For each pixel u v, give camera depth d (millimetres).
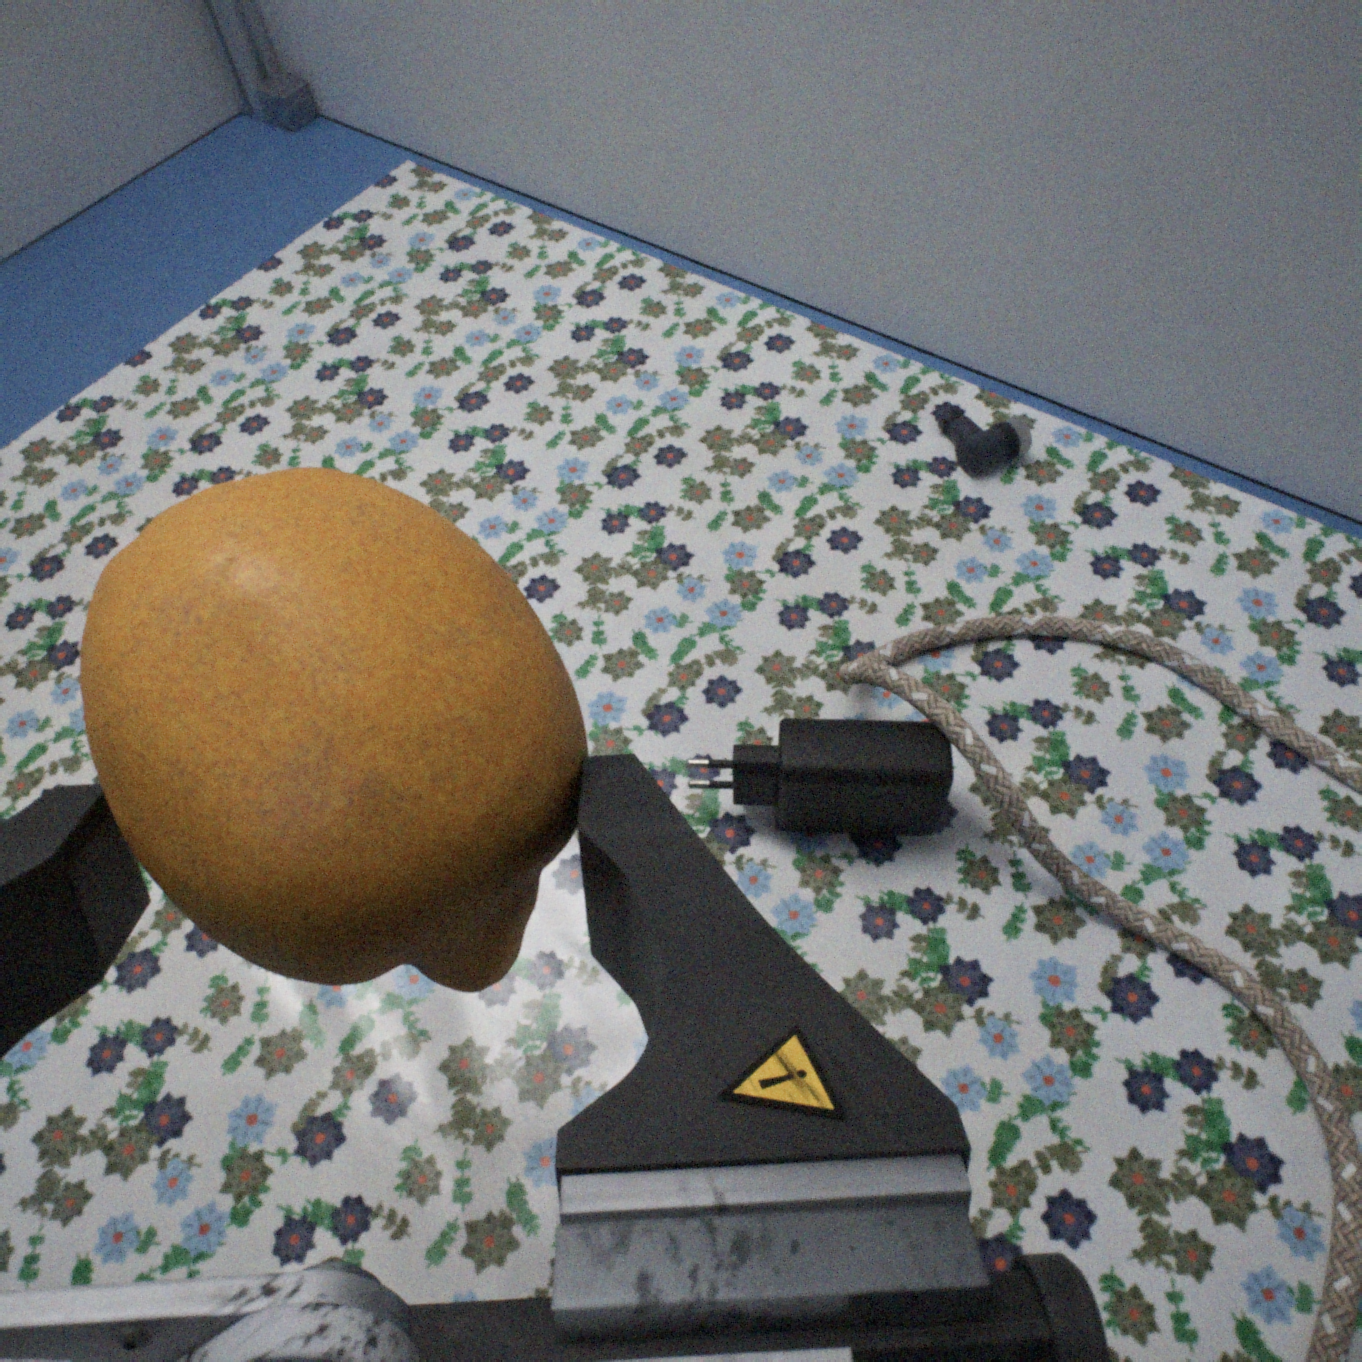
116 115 717
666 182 620
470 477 561
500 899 162
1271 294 455
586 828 154
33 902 153
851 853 430
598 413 582
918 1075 111
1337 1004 386
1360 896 407
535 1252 358
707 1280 96
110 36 690
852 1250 97
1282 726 439
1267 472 519
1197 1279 342
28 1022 156
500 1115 383
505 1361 95
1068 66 438
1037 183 483
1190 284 474
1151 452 541
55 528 561
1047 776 443
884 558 513
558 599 512
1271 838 422
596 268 654
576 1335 96
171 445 591
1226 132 420
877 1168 103
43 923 155
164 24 714
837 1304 95
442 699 148
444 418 588
